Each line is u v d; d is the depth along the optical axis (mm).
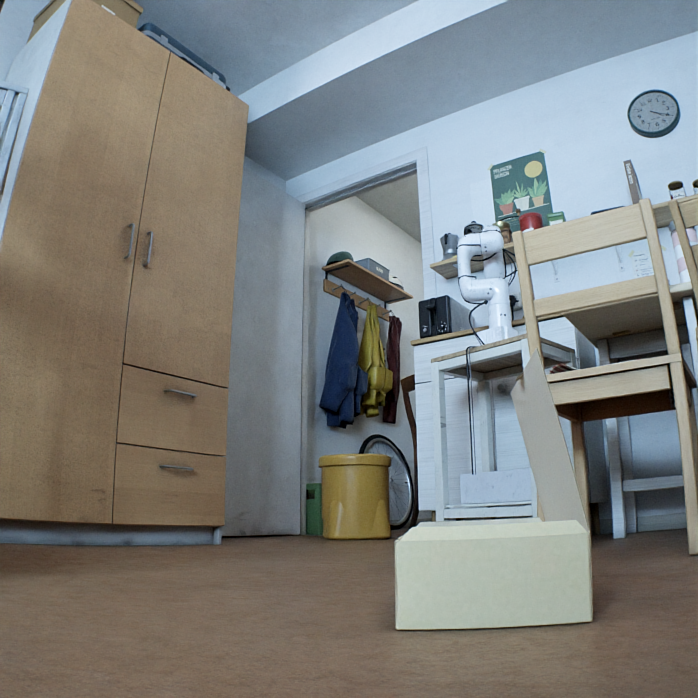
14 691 328
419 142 3197
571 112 2673
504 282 2035
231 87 3232
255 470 2881
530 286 1447
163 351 2049
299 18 2729
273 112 3089
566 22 2396
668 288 1246
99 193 1911
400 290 4348
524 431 896
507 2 2308
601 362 2014
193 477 2060
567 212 2584
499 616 601
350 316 3853
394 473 4188
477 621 603
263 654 502
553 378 1383
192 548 1866
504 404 2205
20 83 1976
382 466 2734
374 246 4603
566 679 390
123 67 2061
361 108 3072
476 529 638
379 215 4760
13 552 1250
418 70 2772
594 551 1448
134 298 1979
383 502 2677
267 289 3194
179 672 425
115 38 2039
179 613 689
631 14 2301
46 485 1585
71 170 1823
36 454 1577
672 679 353
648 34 2409
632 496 2077
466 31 2497
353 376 3643
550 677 400
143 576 1041
